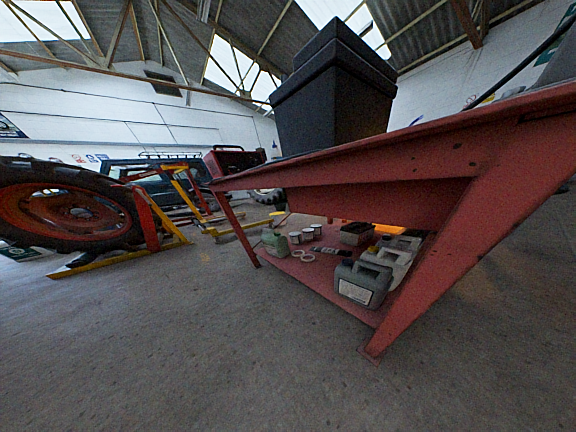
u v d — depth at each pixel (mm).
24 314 1001
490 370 497
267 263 1312
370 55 233
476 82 3506
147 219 1610
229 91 5550
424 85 4080
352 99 247
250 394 501
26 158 1220
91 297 1104
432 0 2759
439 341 594
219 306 890
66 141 4280
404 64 3963
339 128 256
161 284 1171
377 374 517
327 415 440
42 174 1225
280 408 463
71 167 1352
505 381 469
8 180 1158
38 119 3945
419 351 569
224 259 1471
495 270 940
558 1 2557
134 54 4167
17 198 1269
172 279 1224
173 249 1880
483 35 3109
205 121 5840
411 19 3044
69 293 1184
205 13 2428
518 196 121
